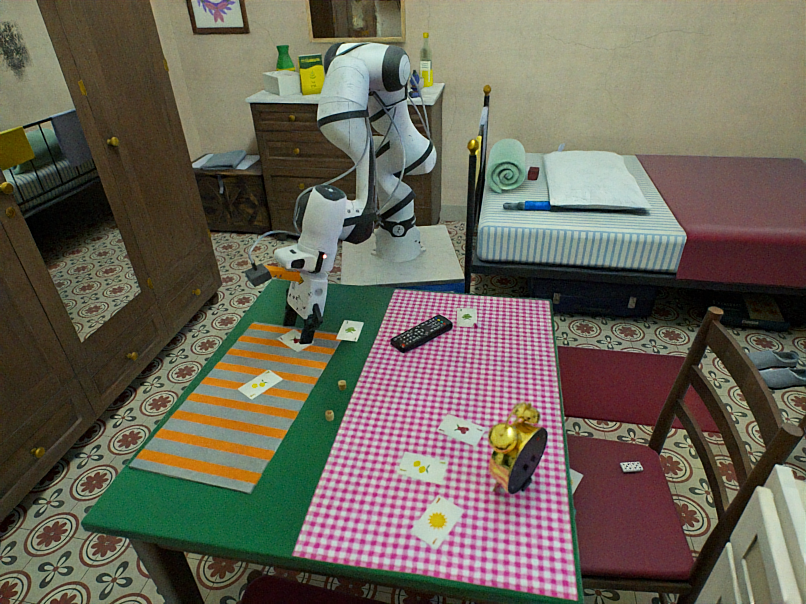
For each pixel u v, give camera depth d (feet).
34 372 5.416
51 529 5.453
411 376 3.670
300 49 10.483
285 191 10.441
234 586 4.889
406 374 3.691
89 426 6.226
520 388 3.535
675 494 5.602
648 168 9.280
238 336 4.143
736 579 2.529
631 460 4.160
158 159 7.114
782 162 9.353
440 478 2.919
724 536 3.061
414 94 9.069
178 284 7.775
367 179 3.955
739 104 9.581
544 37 9.576
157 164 7.101
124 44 6.328
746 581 2.377
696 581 3.336
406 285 5.174
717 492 3.267
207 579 4.953
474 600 2.698
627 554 3.498
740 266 7.017
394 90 4.109
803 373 7.076
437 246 5.803
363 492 2.862
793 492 2.318
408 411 3.380
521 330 4.101
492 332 4.089
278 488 2.903
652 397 6.840
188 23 10.612
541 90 10.071
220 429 3.277
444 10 9.638
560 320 8.419
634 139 10.241
